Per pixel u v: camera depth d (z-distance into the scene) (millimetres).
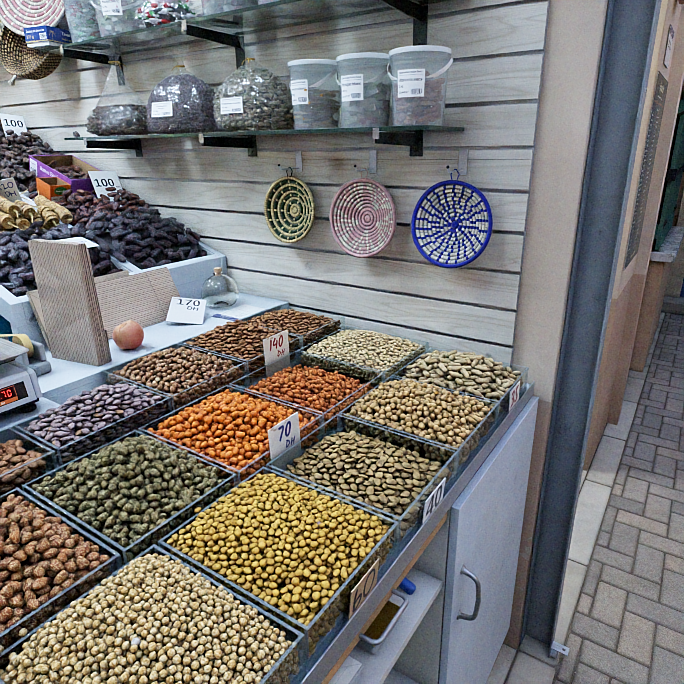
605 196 1326
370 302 1704
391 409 1174
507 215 1382
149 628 609
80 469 911
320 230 1731
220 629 623
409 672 1236
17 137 2332
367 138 1541
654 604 1979
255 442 1031
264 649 620
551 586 1745
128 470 883
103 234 1883
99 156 2267
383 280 1652
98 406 1075
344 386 1341
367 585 759
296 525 792
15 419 1086
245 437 1041
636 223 2530
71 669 583
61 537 753
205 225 2027
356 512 862
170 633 606
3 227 1739
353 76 1298
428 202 1440
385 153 1523
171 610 642
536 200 1349
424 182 1483
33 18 2063
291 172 1728
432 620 1144
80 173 2227
